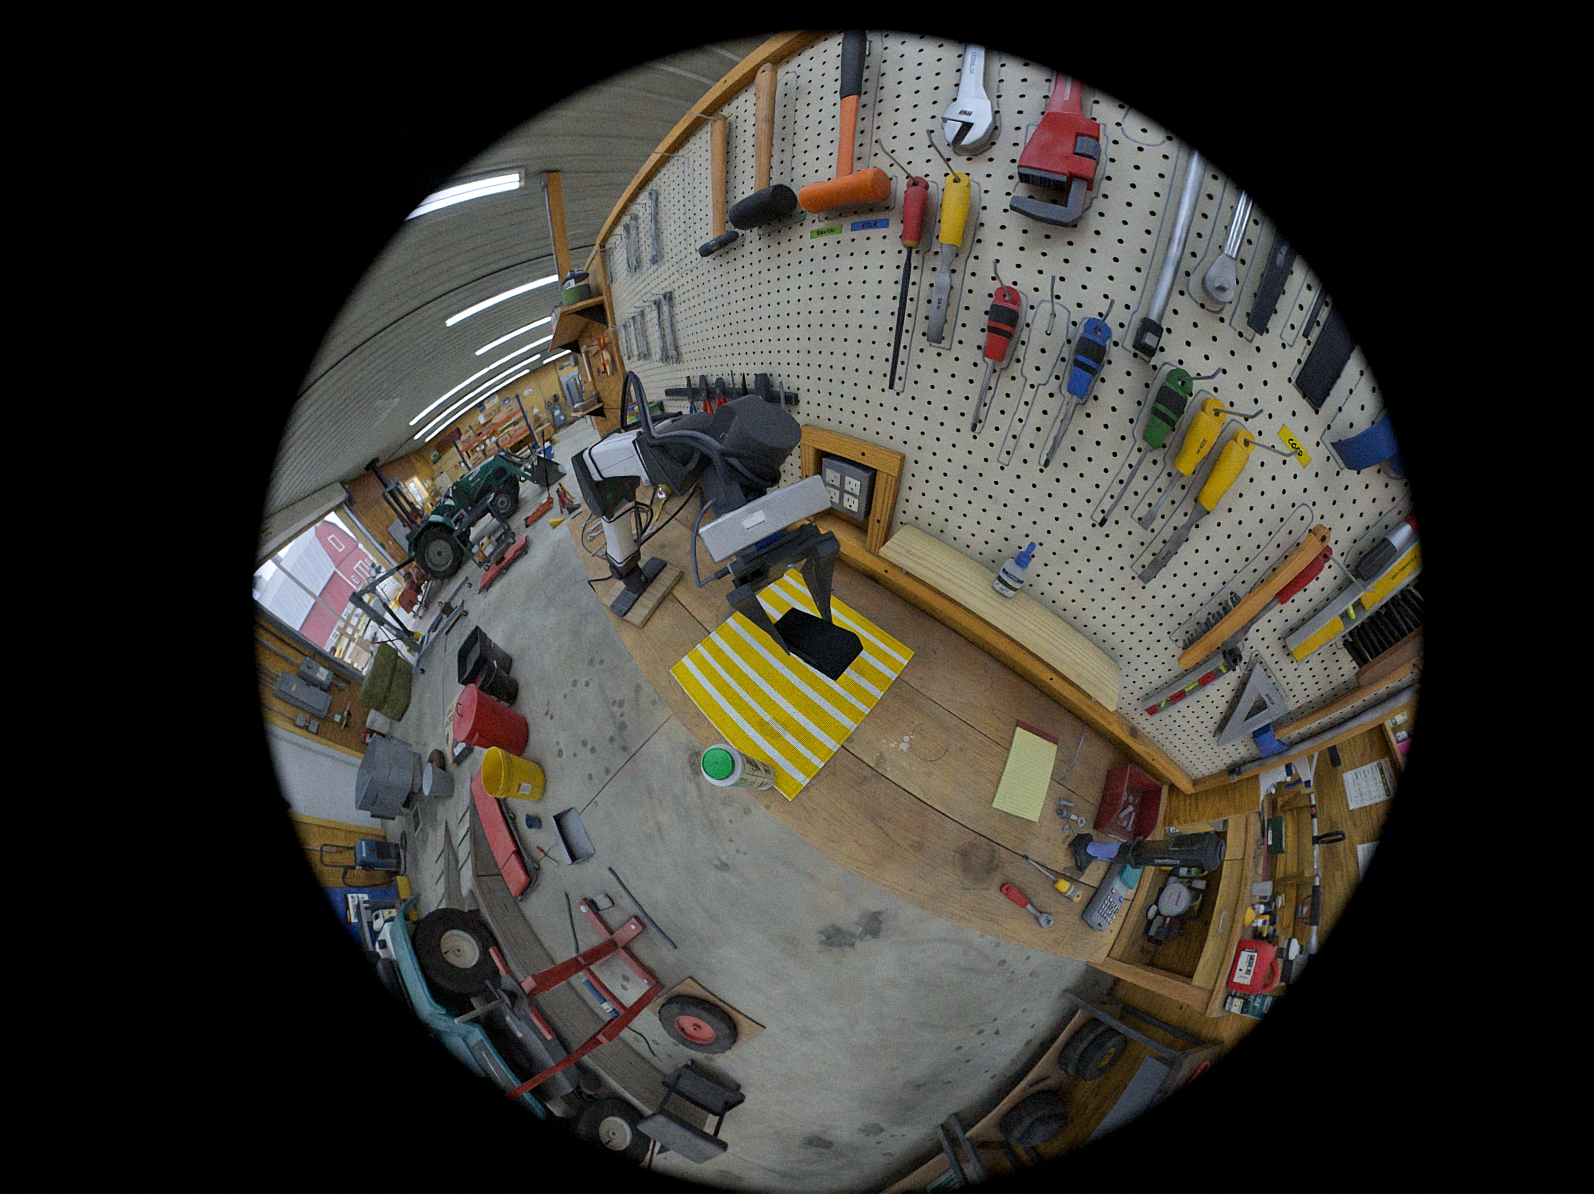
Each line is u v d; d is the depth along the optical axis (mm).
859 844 385
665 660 560
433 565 1327
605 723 1221
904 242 124
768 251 195
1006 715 528
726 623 619
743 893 835
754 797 423
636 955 457
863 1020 379
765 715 510
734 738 479
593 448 246
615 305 390
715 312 336
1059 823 375
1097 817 359
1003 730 509
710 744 470
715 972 515
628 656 1481
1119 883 221
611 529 405
